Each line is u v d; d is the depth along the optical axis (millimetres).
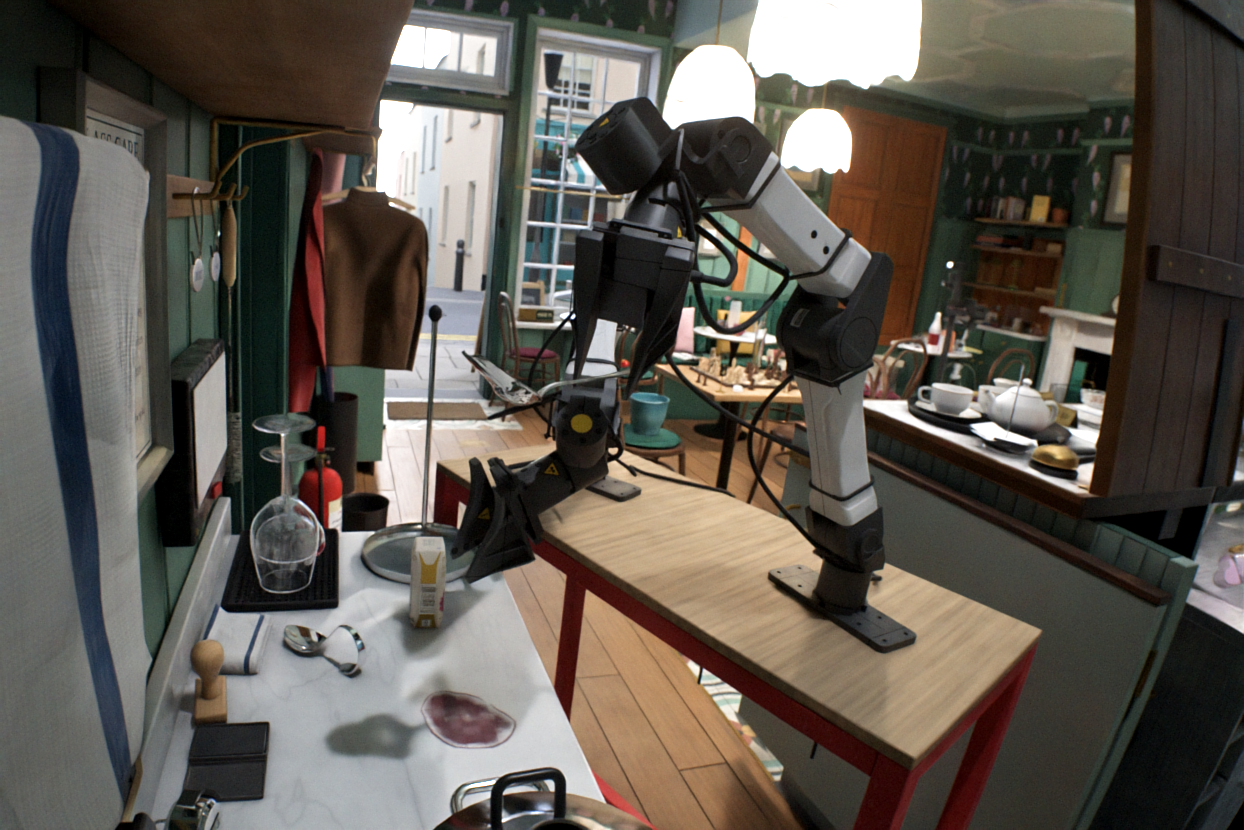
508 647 810
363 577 934
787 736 1688
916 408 1564
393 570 952
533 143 5244
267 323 1931
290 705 677
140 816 355
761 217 649
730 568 980
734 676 788
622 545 1022
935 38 4362
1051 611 1054
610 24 4982
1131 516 1195
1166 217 957
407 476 3742
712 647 809
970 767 906
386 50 441
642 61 5291
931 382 6462
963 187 6136
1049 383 5257
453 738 656
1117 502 1070
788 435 3514
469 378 6142
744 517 1166
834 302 774
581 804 385
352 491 3462
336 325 2784
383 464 3886
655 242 529
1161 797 1208
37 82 351
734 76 3262
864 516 812
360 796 575
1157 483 1040
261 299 1910
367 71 515
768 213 647
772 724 1748
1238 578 1270
